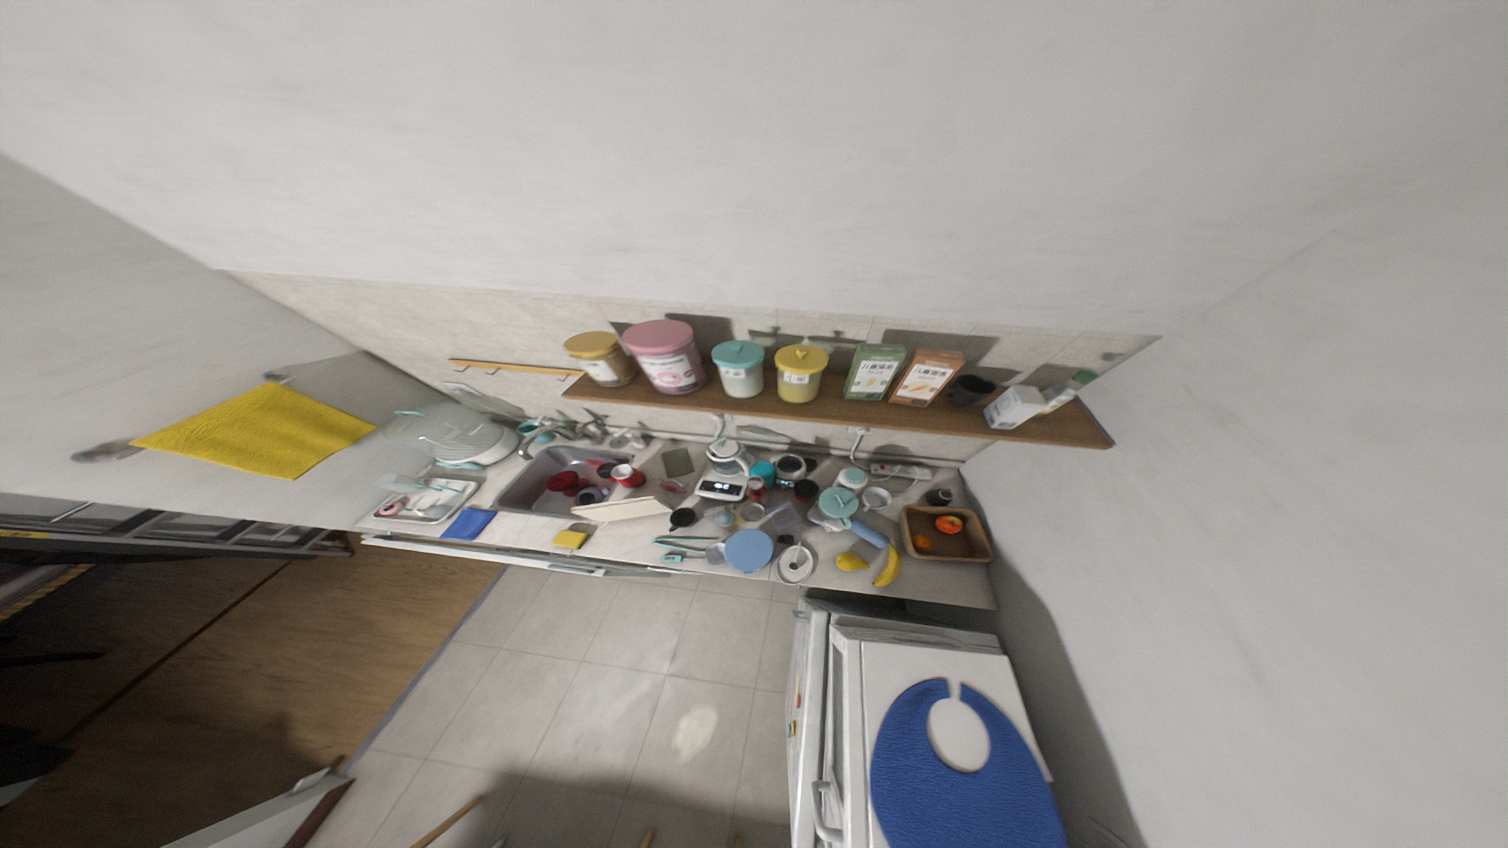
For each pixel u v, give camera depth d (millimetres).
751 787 1071
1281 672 362
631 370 684
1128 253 430
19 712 1167
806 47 299
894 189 395
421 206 491
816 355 581
